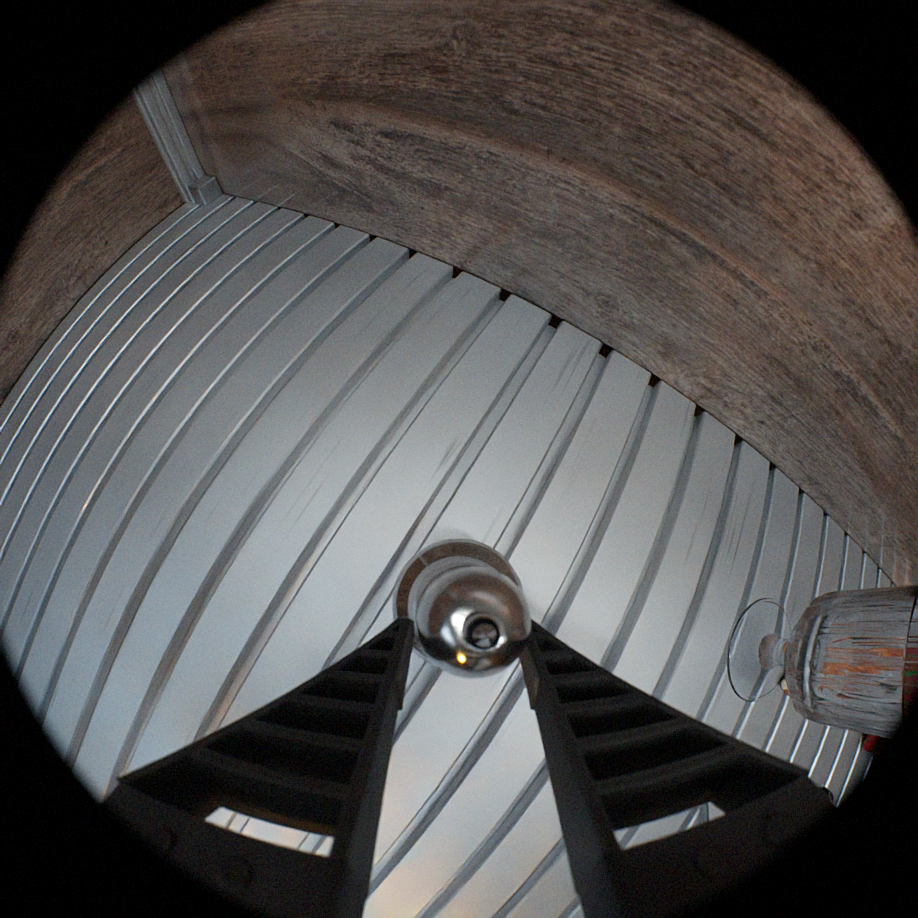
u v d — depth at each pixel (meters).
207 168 0.248
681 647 0.179
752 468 0.222
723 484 0.214
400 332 0.241
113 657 0.142
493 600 0.073
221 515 0.176
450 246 0.236
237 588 0.165
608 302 0.209
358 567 0.177
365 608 0.181
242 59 0.123
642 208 0.142
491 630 0.062
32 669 0.113
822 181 0.074
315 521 0.182
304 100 0.153
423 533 0.198
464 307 0.239
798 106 0.057
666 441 0.220
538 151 0.142
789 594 0.192
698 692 0.167
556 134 0.129
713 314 0.169
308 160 0.206
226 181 0.260
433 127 0.152
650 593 0.186
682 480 0.219
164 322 0.216
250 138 0.197
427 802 0.145
